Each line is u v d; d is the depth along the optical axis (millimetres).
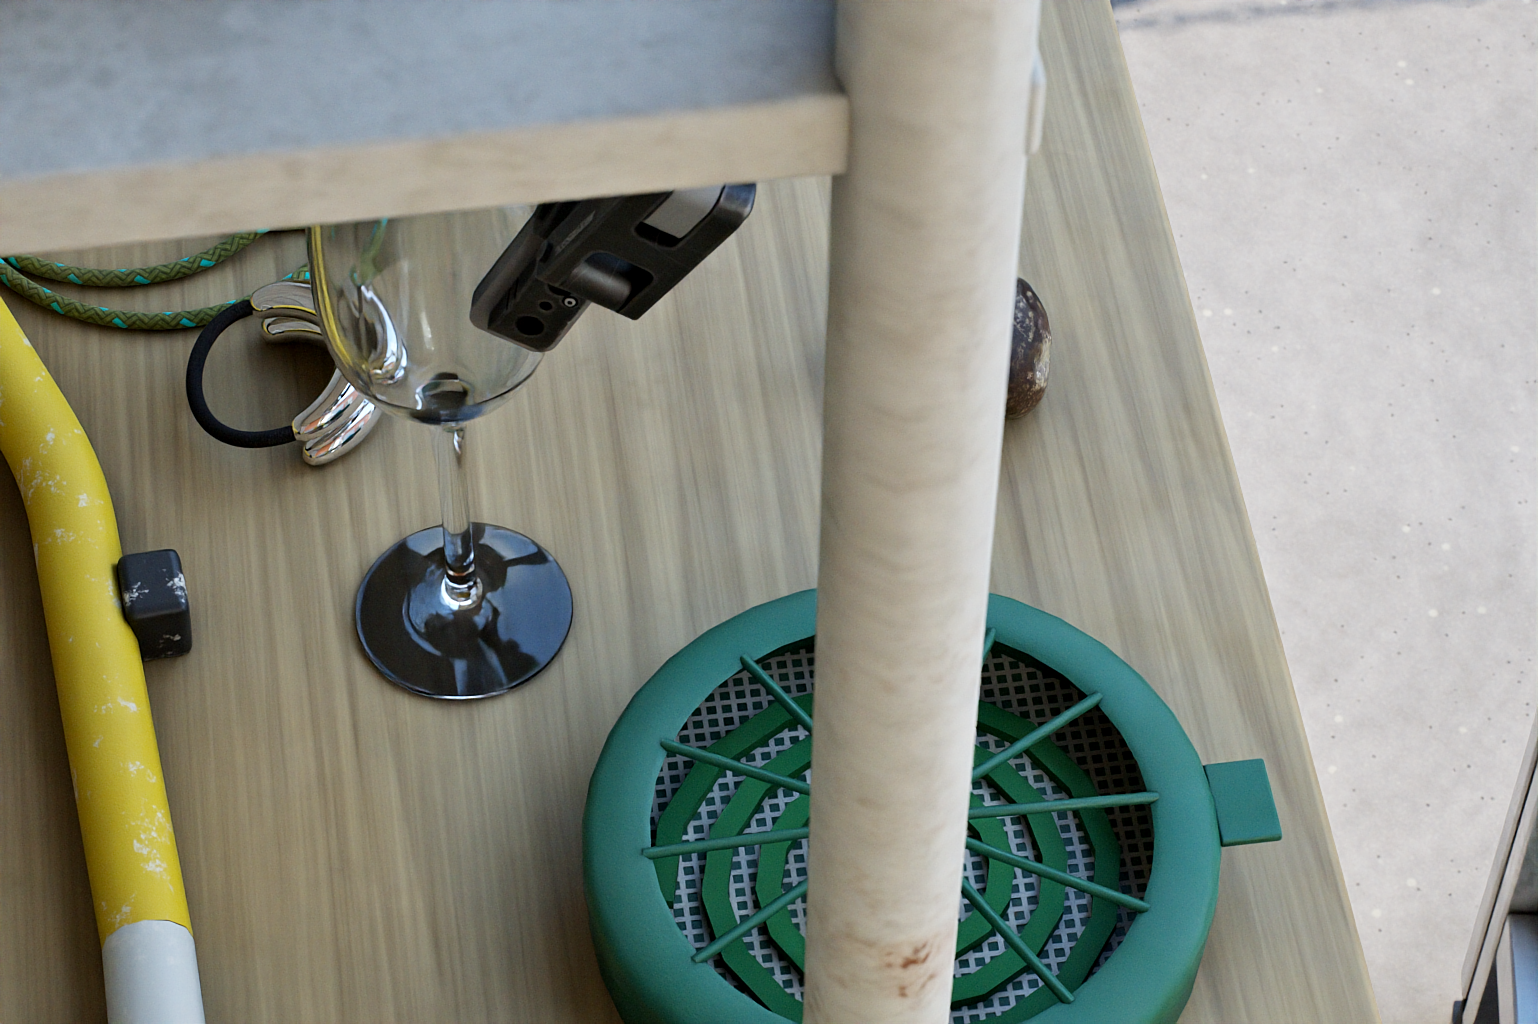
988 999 976
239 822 1017
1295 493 2078
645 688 1003
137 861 982
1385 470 2088
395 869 1009
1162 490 1086
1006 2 522
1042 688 1033
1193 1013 985
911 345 572
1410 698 1998
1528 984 1735
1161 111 2245
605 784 984
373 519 1078
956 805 677
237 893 1004
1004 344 583
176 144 536
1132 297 1129
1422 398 2118
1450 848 1943
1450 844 1945
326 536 1074
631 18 551
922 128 536
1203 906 965
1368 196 2207
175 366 1110
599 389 1106
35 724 1035
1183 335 1120
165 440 1094
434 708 1040
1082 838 1005
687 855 1001
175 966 965
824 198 1151
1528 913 1759
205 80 543
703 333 1119
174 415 1099
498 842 1014
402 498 1082
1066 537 1076
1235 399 2116
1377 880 1932
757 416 1101
